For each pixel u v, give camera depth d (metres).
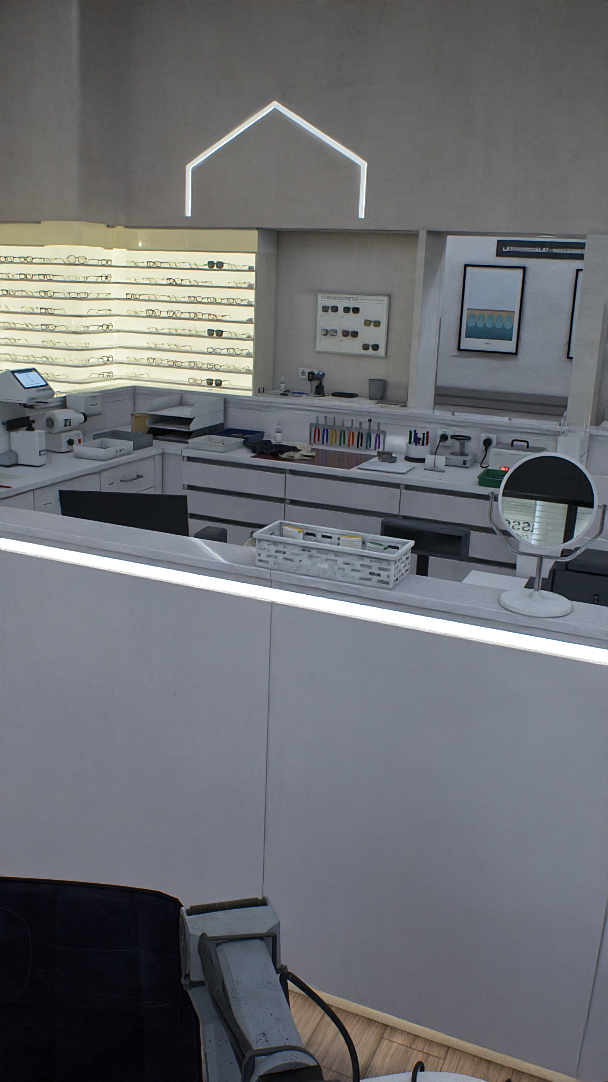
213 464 4.201
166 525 2.364
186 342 6.795
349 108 5.684
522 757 1.721
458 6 5.276
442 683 1.751
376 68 5.556
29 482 3.447
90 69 5.979
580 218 5.298
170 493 4.337
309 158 5.867
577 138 5.197
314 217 5.951
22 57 6.000
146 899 1.254
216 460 4.227
